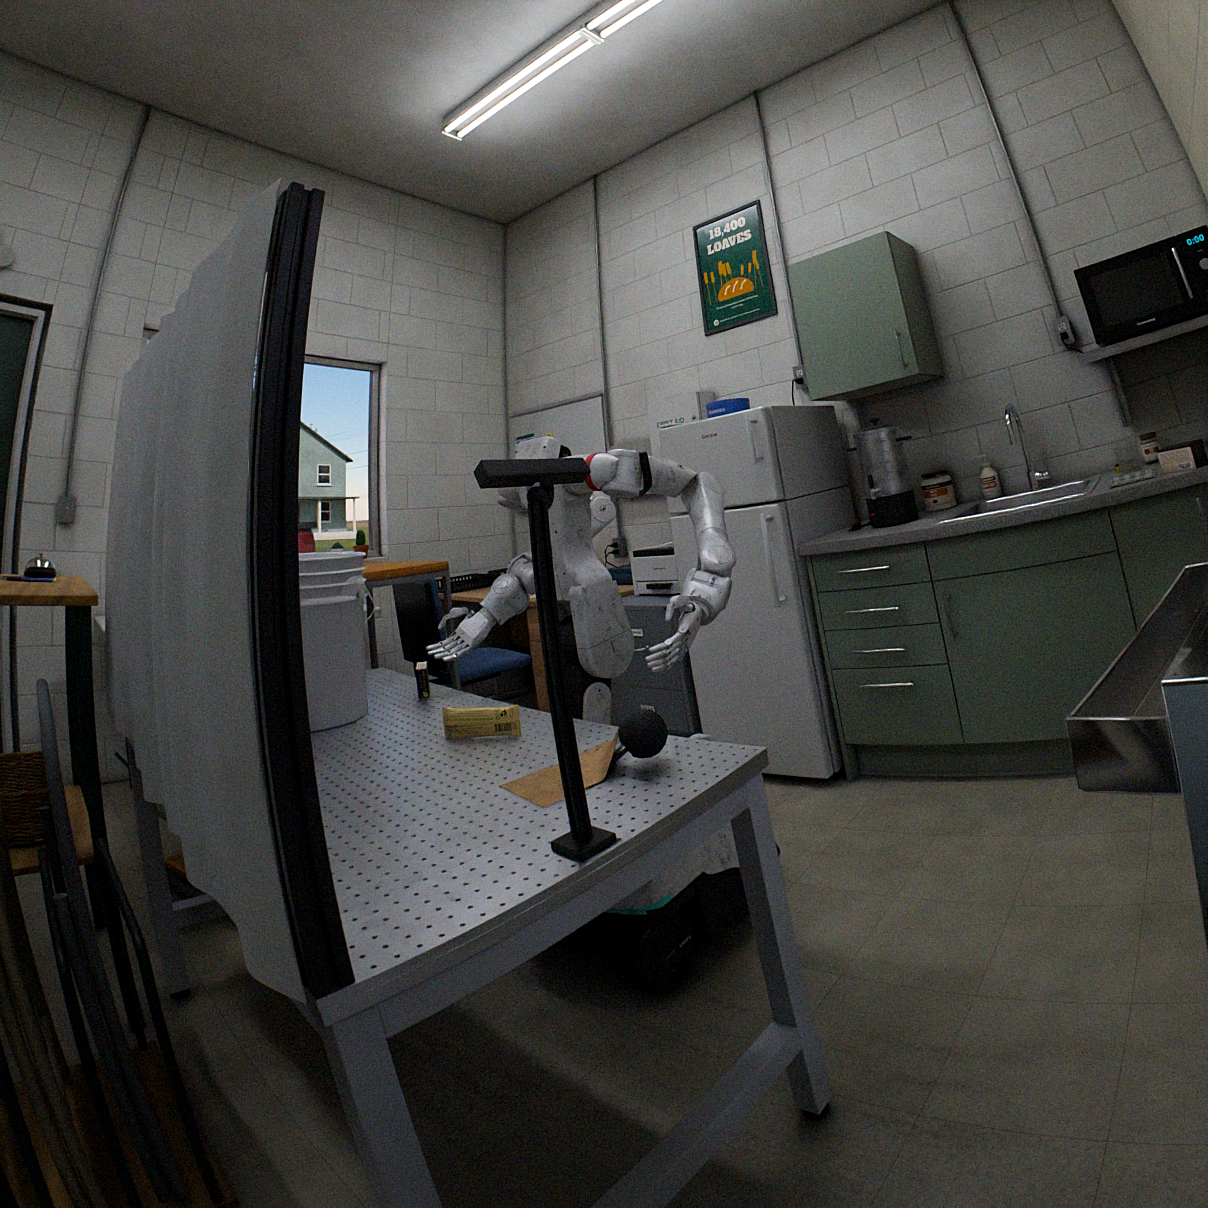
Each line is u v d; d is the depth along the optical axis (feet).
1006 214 8.985
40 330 5.996
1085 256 8.245
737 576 7.122
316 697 2.985
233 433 1.533
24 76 6.380
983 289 8.842
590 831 1.871
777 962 2.113
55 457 5.604
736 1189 1.234
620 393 11.683
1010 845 4.053
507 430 13.093
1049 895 3.272
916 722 5.773
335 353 10.277
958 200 9.424
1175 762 1.333
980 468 8.113
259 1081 1.333
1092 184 8.466
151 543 2.176
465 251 13.850
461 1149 1.289
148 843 2.241
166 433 2.198
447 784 2.348
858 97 10.879
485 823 1.986
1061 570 5.637
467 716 3.042
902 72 10.575
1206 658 1.452
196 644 1.465
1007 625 5.704
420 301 12.347
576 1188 1.175
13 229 5.893
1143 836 3.646
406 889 1.434
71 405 6.040
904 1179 1.238
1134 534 5.411
